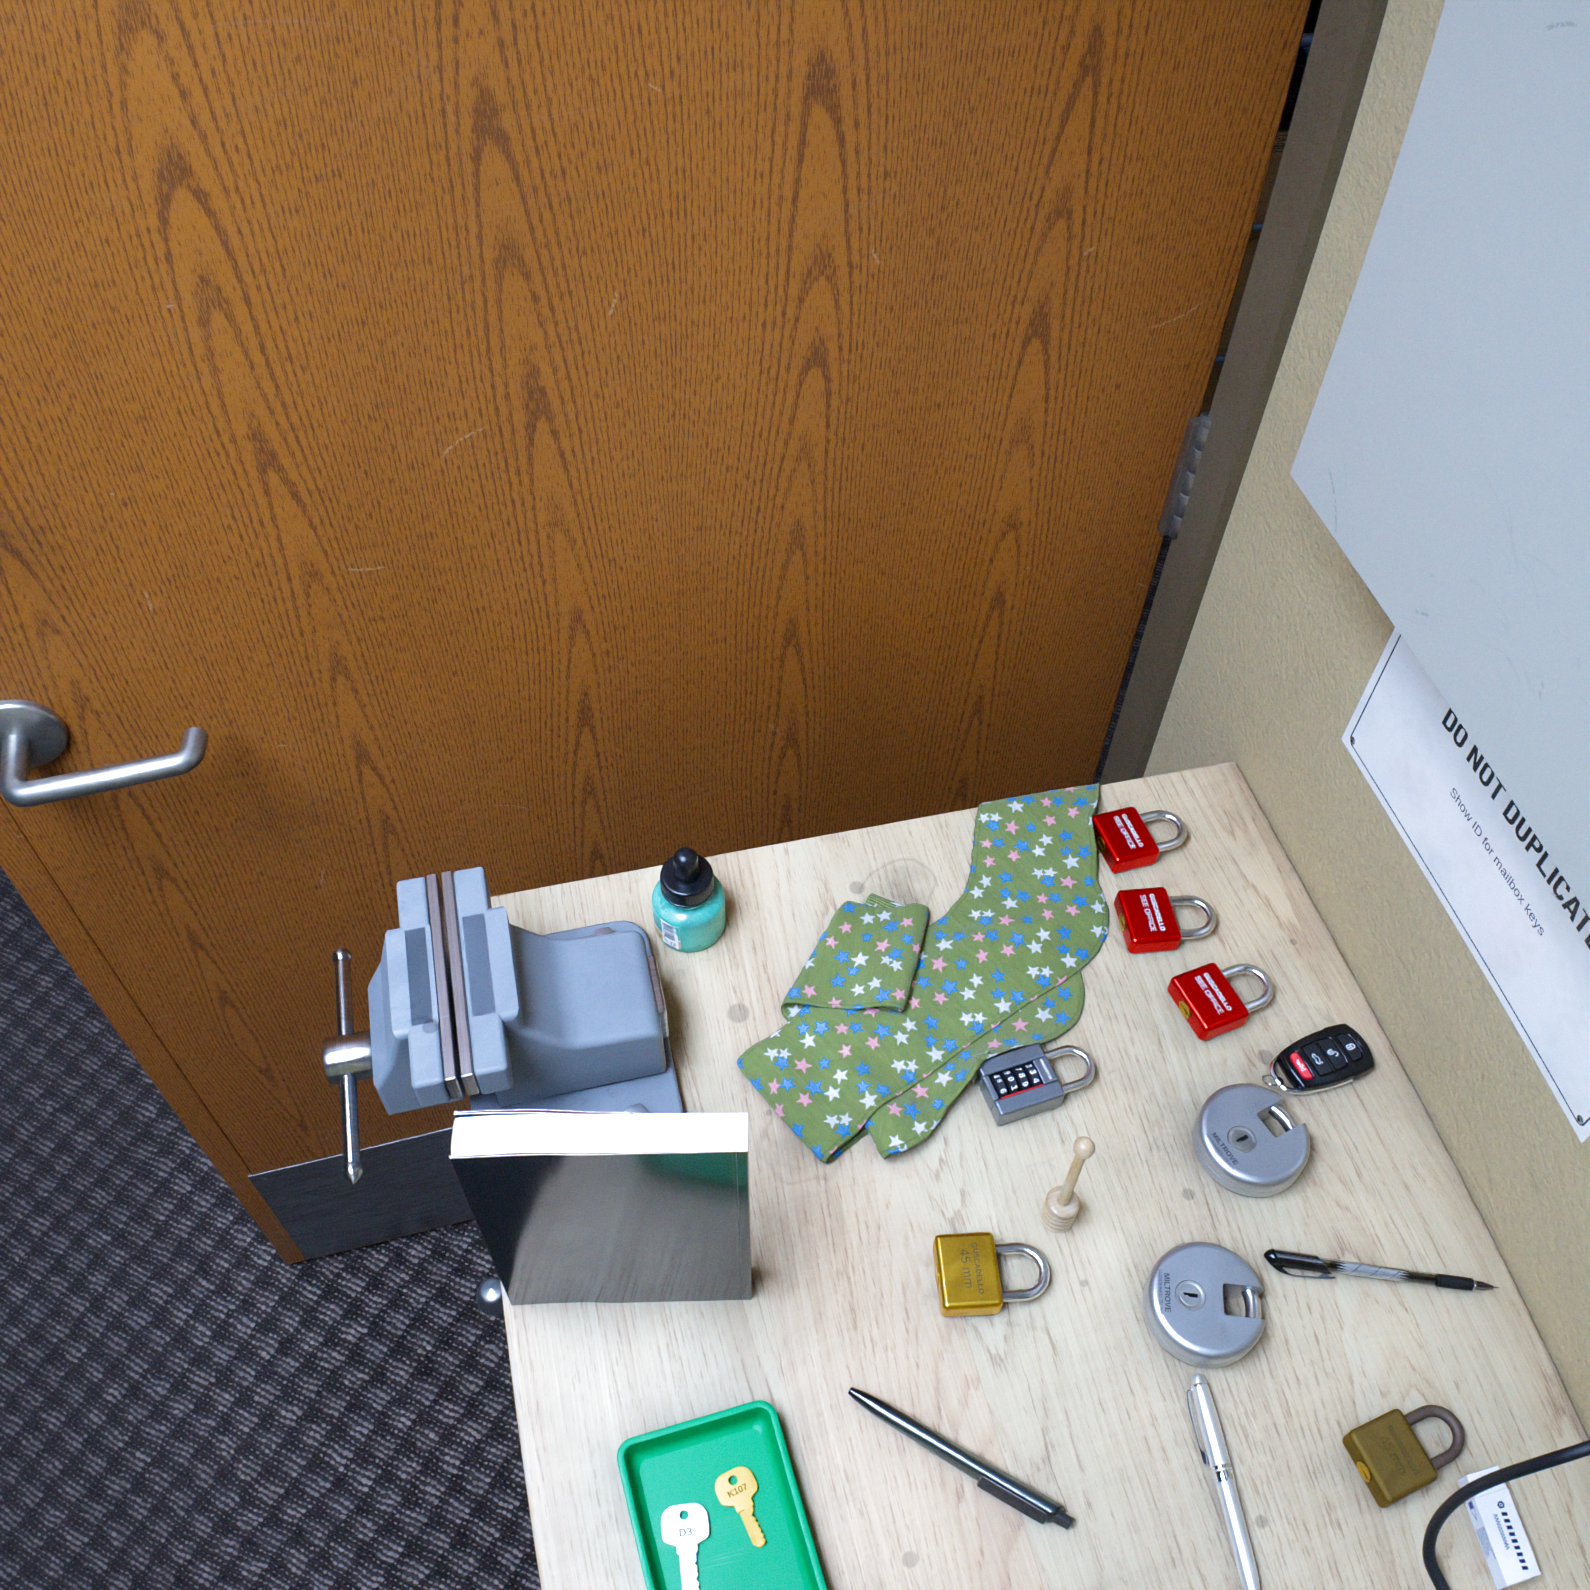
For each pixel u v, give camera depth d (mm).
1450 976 900
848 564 1087
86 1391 1649
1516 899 819
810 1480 798
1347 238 866
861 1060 944
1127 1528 785
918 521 1072
